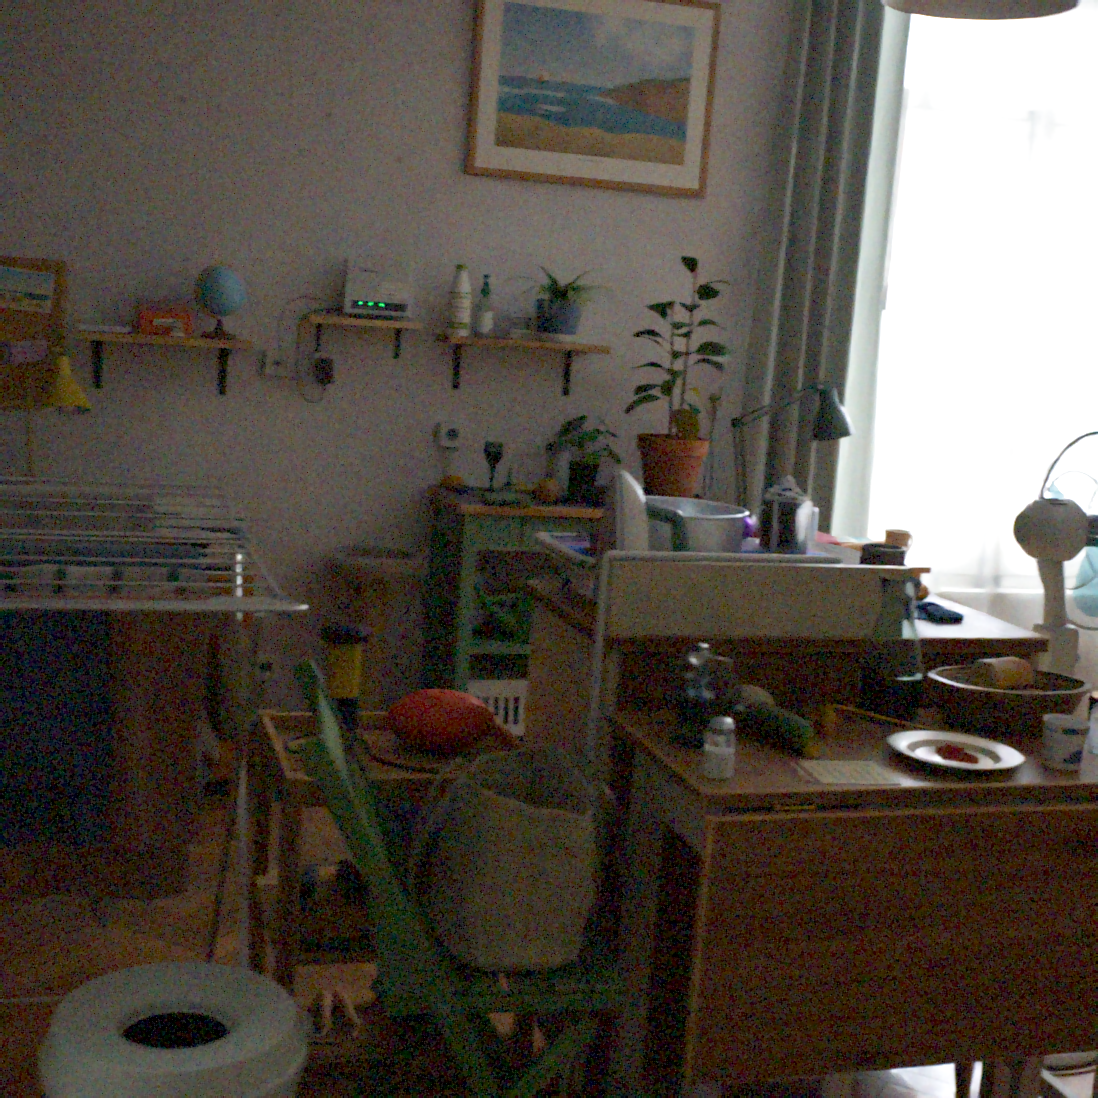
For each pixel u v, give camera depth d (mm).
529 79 4372
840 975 2035
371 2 4223
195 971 1948
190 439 4280
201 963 1972
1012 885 2091
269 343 4299
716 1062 2001
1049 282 5034
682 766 2064
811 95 4503
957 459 4968
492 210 4419
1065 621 2854
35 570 2102
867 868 2018
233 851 3649
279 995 1899
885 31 4580
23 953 3024
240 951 2217
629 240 4554
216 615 2037
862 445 4714
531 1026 2514
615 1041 2363
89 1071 1710
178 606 1690
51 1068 1754
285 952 2369
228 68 4143
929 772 2121
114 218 4124
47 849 1864
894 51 4546
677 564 2353
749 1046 2012
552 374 4555
